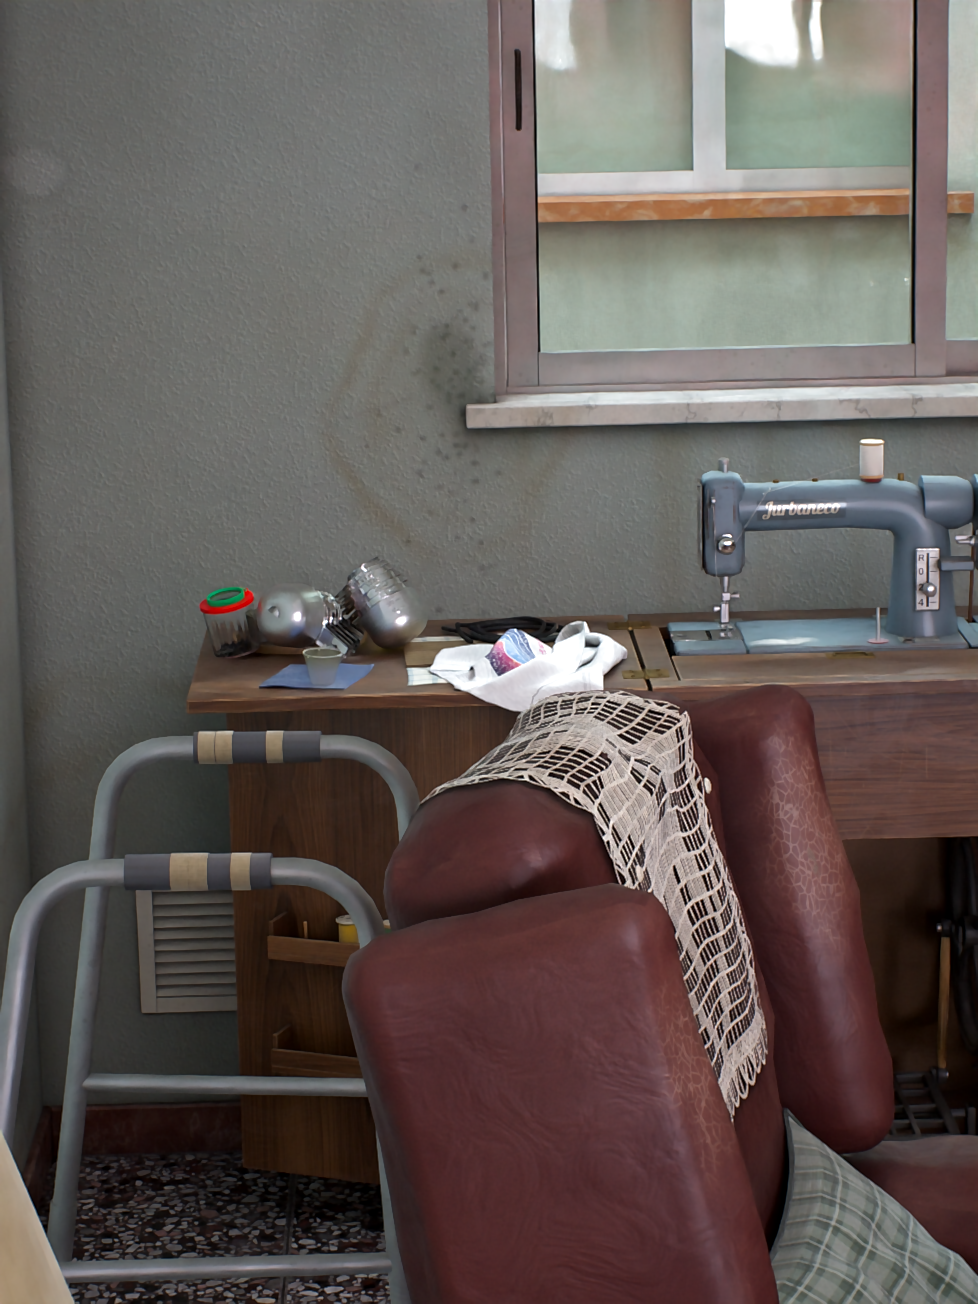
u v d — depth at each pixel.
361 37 4.364
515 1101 2.226
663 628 4.391
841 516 4.239
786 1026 2.796
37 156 4.385
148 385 4.451
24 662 4.526
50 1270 1.777
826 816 2.783
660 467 4.493
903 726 4.077
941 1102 4.362
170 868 2.953
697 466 4.494
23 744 4.530
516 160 4.499
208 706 4.026
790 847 2.767
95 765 4.558
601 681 4.043
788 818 2.764
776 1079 2.810
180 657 4.530
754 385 4.564
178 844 4.585
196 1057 4.649
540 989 2.210
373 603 4.241
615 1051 2.215
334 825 4.210
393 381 4.459
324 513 4.494
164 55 4.362
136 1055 4.646
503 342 4.542
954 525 4.253
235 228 4.411
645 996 2.209
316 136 4.389
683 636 4.290
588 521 4.506
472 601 4.525
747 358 4.564
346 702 4.030
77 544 4.494
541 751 2.456
